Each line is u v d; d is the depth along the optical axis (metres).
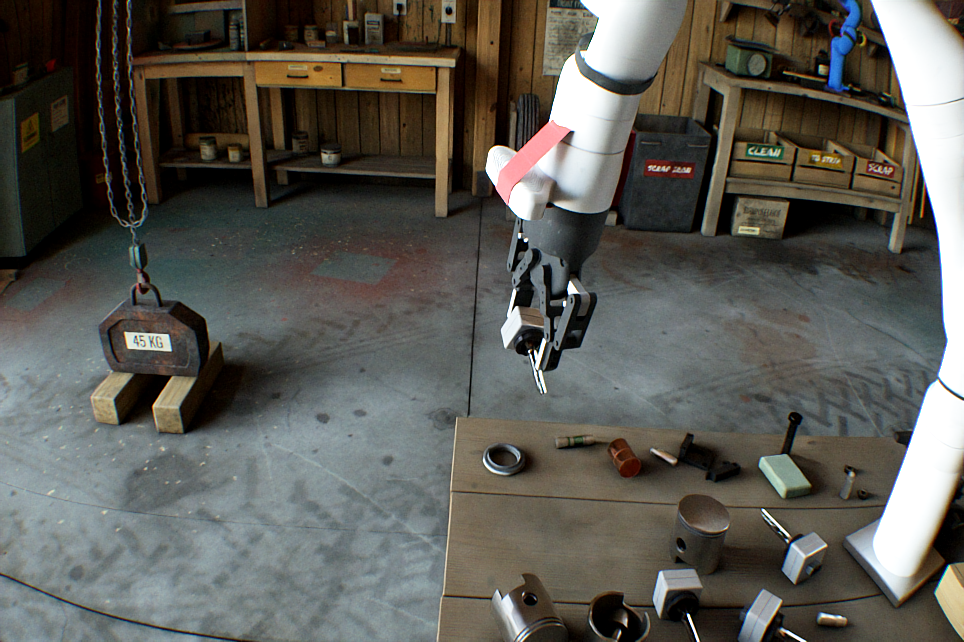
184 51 3.781
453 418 2.333
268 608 1.634
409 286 3.233
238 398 2.385
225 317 2.892
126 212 3.976
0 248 3.186
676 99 4.280
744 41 3.683
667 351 2.796
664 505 0.813
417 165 4.211
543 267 0.615
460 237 3.815
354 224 3.921
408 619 1.629
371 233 3.809
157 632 1.537
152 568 1.709
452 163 4.426
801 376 2.668
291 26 4.057
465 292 3.201
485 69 4.111
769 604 0.633
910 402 2.521
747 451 0.909
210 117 4.432
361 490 2.008
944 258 0.611
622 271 3.491
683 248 3.806
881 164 3.757
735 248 3.843
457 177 4.559
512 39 4.159
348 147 4.496
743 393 2.546
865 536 0.746
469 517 0.782
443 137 3.872
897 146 4.163
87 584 1.624
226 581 1.696
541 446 0.900
